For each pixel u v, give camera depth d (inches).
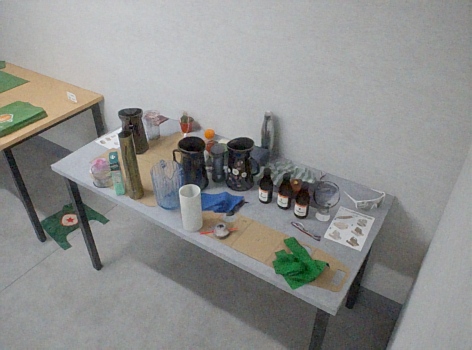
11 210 112.89
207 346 79.57
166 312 85.96
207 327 83.03
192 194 60.87
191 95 83.87
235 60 72.87
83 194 118.69
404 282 77.11
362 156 68.15
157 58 83.94
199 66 78.50
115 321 84.12
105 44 91.13
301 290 52.79
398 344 43.36
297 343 80.01
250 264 56.45
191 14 73.10
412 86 57.44
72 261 97.57
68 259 98.09
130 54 88.06
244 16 67.13
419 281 53.13
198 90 81.99
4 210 112.89
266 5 63.84
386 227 72.88
